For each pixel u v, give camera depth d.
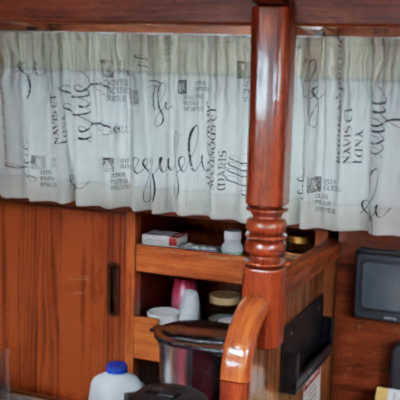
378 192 1.635
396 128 1.615
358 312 1.900
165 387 1.643
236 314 1.428
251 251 1.455
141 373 2.243
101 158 1.860
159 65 1.756
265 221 1.440
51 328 2.270
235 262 2.046
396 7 1.342
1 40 1.876
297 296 1.673
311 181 1.683
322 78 1.657
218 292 2.264
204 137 1.772
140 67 1.781
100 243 2.181
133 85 1.771
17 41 1.886
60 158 1.879
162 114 1.778
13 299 2.301
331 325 1.820
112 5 1.517
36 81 1.871
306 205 1.691
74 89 1.828
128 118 1.826
